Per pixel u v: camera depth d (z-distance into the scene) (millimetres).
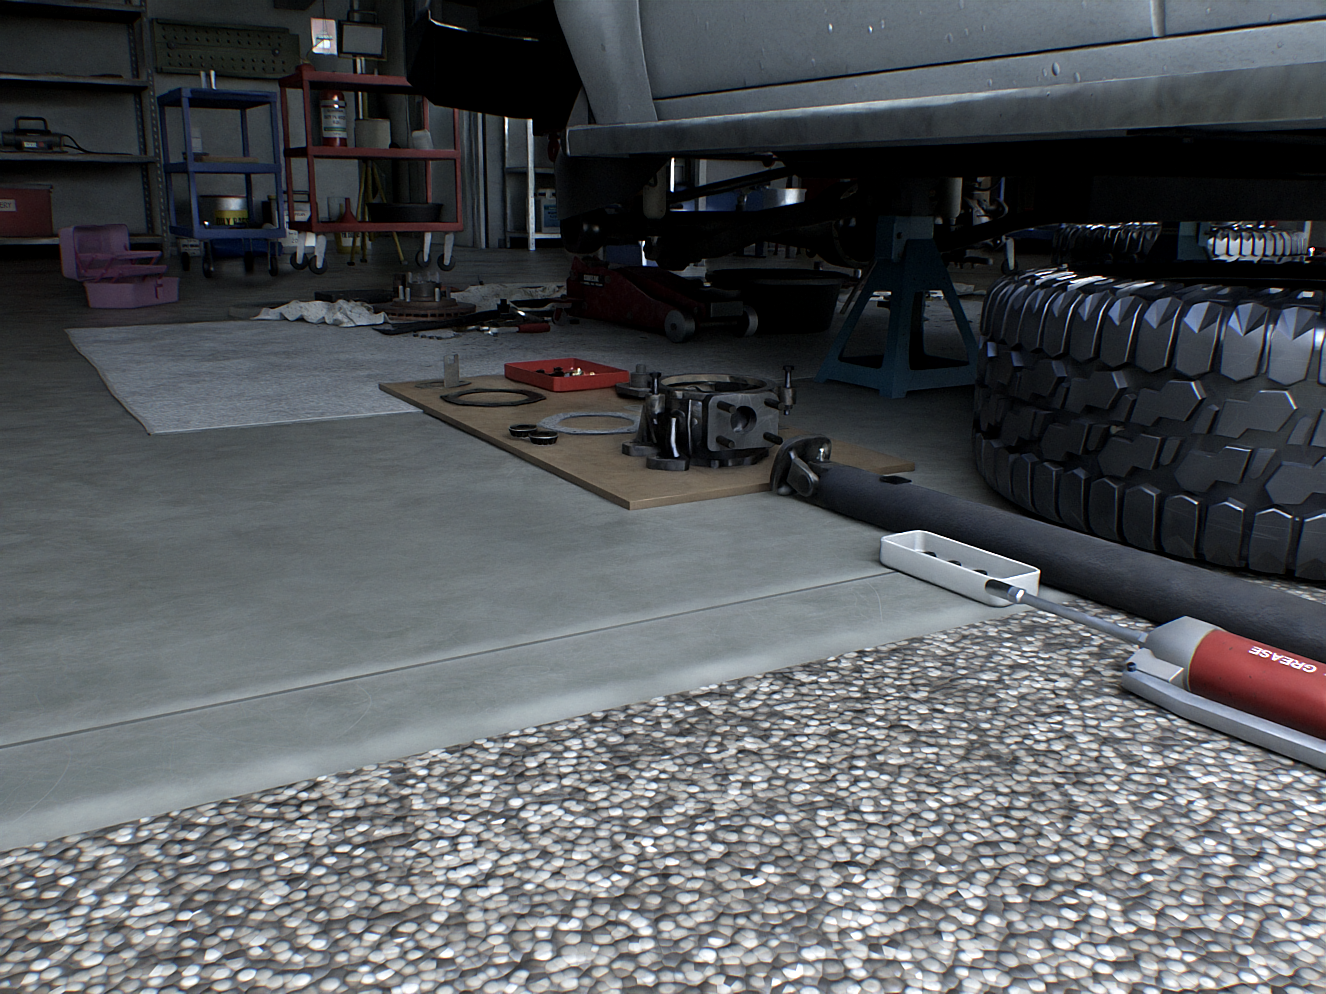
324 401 2174
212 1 7027
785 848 710
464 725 869
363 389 2310
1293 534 1171
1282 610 981
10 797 759
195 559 1251
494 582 1188
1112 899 662
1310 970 603
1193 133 1198
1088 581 1132
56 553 1267
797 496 1541
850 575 1222
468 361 2707
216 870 680
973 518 1259
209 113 7153
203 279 5132
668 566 1245
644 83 2270
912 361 2618
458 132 5642
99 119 6863
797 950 614
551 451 1729
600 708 900
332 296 4017
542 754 825
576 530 1374
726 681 953
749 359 2791
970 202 3671
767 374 2561
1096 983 591
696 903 654
